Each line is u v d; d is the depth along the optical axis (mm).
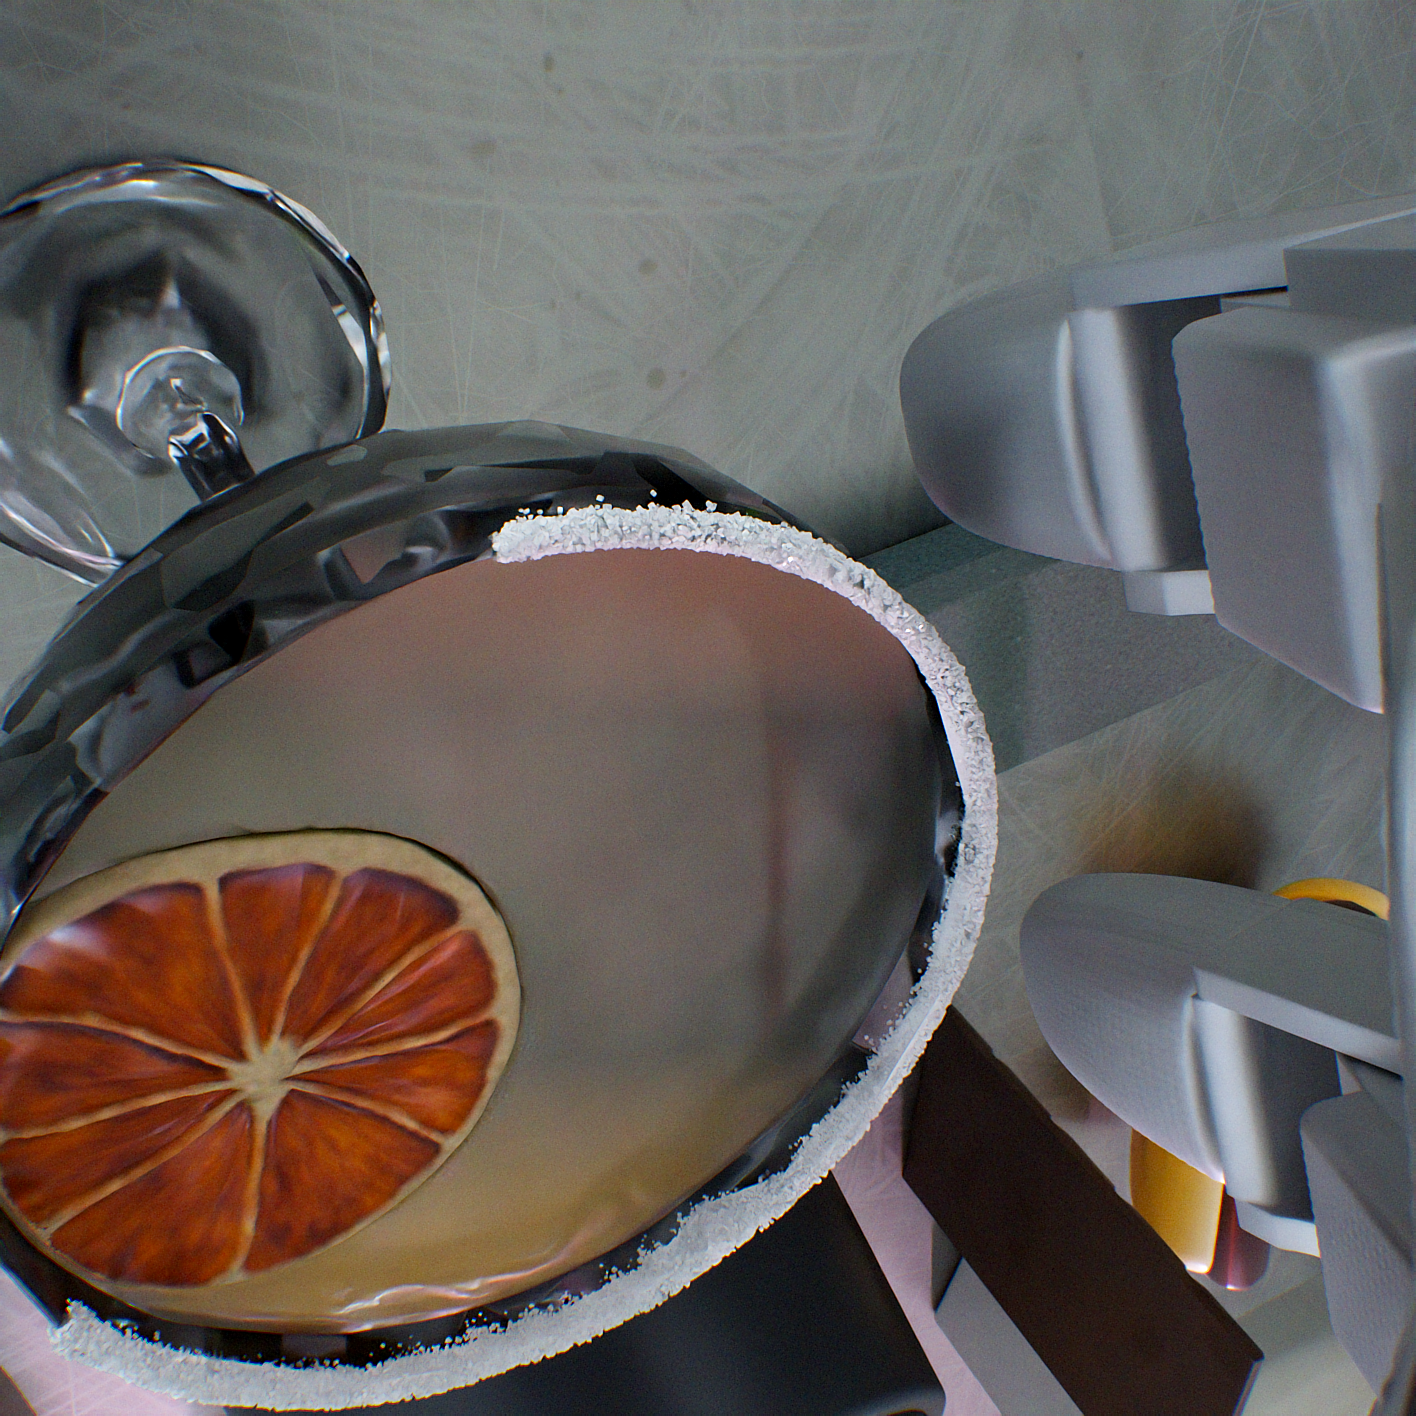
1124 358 114
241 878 122
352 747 122
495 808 131
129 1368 133
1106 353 115
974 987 428
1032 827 404
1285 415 84
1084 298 114
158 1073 129
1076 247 313
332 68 232
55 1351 130
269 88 229
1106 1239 374
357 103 236
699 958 153
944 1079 426
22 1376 340
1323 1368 711
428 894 132
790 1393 257
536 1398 252
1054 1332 404
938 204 293
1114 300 111
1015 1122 399
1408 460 59
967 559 323
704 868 146
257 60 227
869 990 168
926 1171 447
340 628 116
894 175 285
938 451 136
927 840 159
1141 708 357
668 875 145
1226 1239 485
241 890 123
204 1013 128
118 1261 137
